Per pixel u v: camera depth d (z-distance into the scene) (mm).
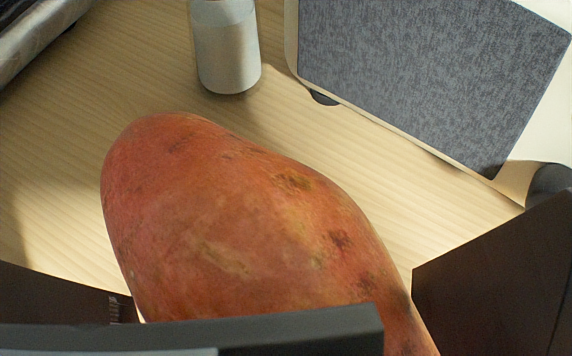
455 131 198
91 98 273
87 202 235
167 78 280
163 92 274
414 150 250
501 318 85
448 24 162
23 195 237
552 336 65
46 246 221
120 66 287
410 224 227
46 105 271
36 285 81
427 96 195
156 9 317
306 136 256
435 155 249
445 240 222
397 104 210
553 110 159
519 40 147
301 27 212
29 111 269
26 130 261
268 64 285
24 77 286
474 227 226
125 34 304
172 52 292
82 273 214
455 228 226
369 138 255
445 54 173
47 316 83
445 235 224
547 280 67
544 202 68
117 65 288
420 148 251
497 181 206
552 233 66
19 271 75
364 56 201
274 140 254
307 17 205
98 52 295
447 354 116
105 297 118
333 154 249
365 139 254
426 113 202
